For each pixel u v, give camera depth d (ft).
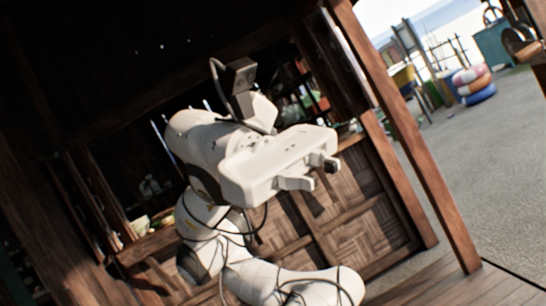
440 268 8.938
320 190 10.277
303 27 9.418
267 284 3.348
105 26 9.668
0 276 10.321
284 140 2.274
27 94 9.476
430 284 8.554
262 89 18.225
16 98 9.460
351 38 7.730
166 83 9.568
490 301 6.871
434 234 10.079
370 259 10.411
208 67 9.616
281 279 3.349
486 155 13.967
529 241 7.828
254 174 1.976
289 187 2.005
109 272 9.170
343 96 9.175
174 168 18.094
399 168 9.972
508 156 12.705
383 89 7.795
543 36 3.242
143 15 9.719
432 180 7.906
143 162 18.007
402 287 9.086
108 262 9.406
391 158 9.952
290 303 3.093
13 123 9.469
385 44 30.995
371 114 9.891
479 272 7.916
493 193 10.901
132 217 18.046
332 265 10.163
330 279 3.194
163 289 9.930
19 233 6.616
